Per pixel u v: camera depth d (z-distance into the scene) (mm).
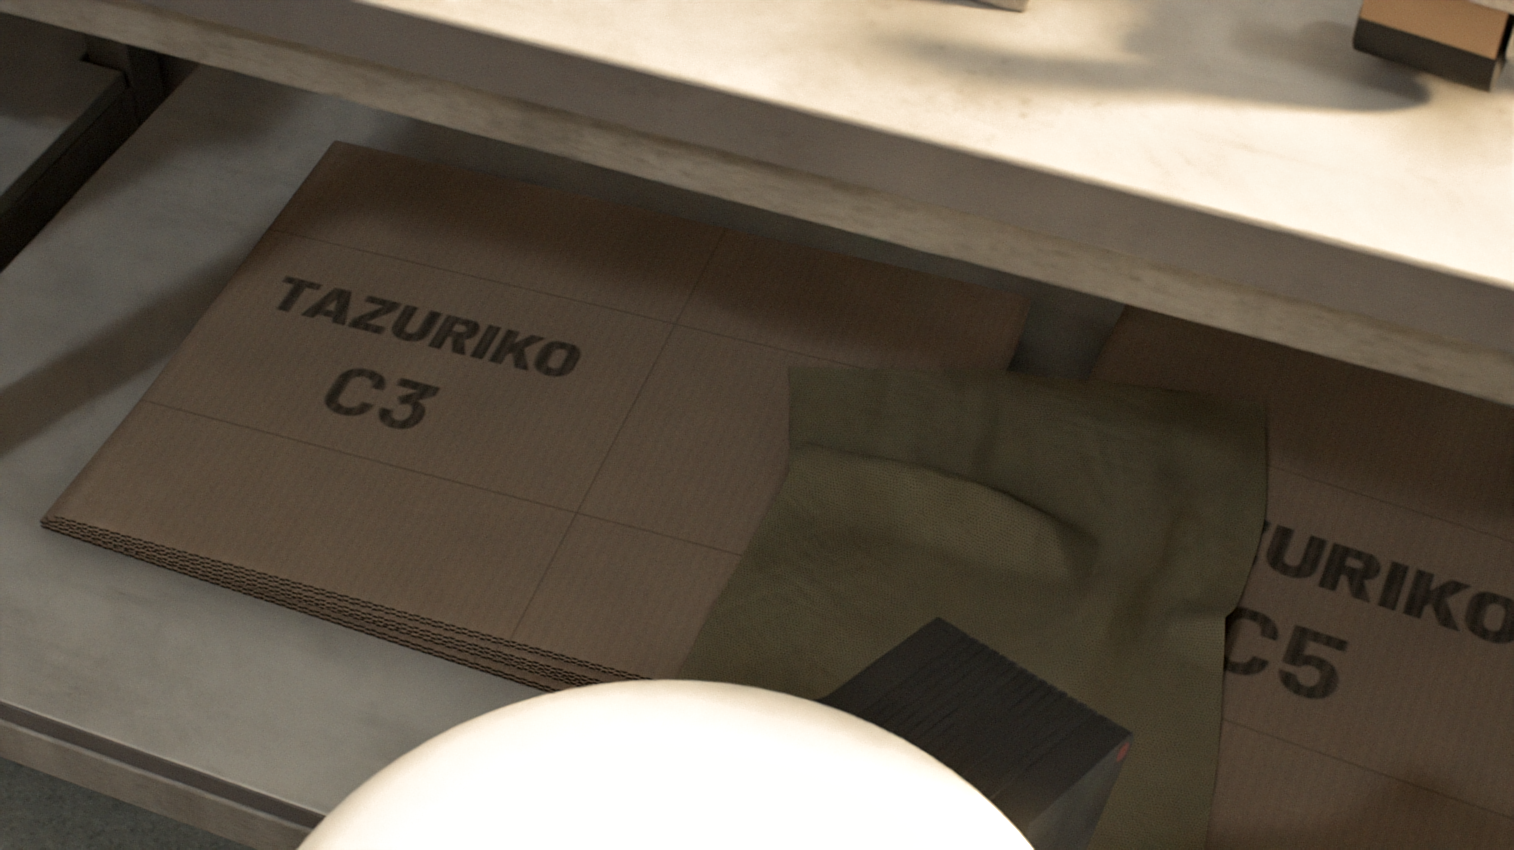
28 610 1389
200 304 1591
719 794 831
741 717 861
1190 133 793
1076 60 822
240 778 1303
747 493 1429
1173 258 781
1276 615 1376
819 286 1569
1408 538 1423
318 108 1754
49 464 1478
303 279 1563
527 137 884
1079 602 1358
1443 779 1292
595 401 1484
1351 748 1306
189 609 1393
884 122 793
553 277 1569
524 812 824
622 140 867
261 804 1303
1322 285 766
